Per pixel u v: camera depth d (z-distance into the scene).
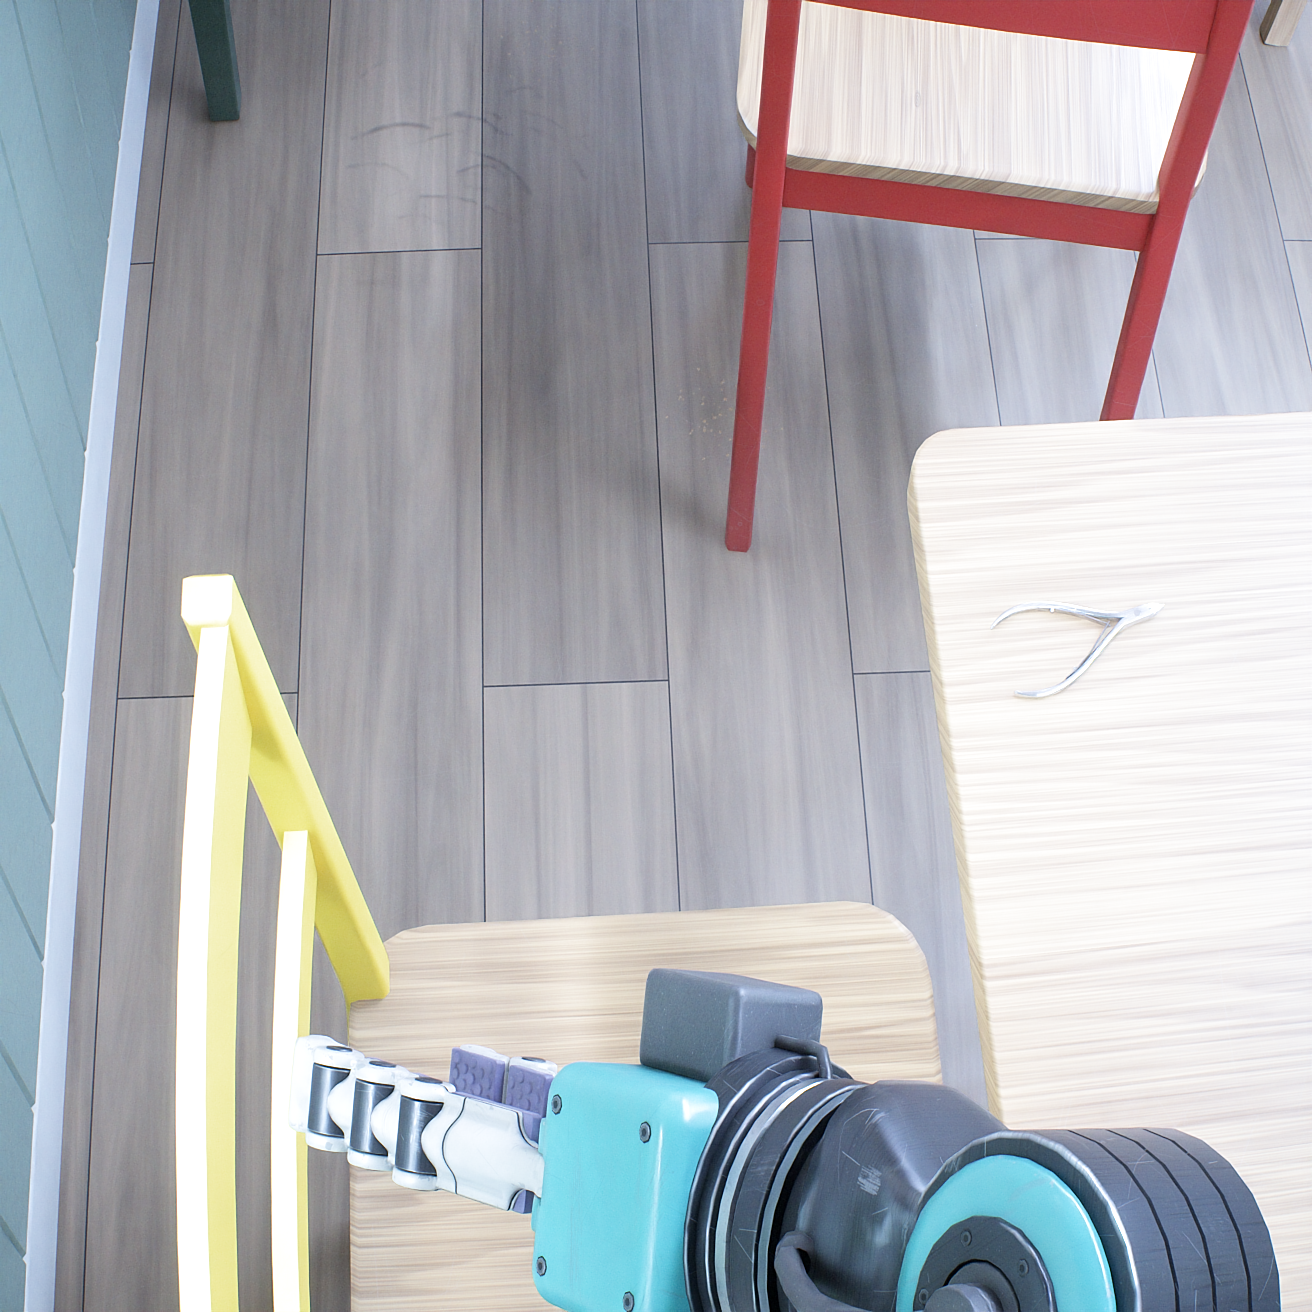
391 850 1.985
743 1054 0.519
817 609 2.112
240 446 2.170
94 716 2.032
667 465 2.178
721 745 2.044
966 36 1.830
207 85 2.308
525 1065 0.650
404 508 2.145
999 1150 0.437
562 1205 0.518
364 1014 1.430
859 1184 0.462
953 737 1.199
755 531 2.148
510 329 2.244
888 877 1.991
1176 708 1.211
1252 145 2.399
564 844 1.994
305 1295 1.160
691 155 2.355
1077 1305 0.409
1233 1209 0.440
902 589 2.125
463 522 2.140
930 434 2.206
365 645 2.076
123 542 2.117
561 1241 0.516
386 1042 1.422
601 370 2.225
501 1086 0.654
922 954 1.467
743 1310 0.485
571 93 2.389
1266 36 2.461
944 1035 1.926
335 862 1.290
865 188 1.800
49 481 1.889
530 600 2.104
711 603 2.110
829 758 2.042
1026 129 1.787
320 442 2.175
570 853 1.990
